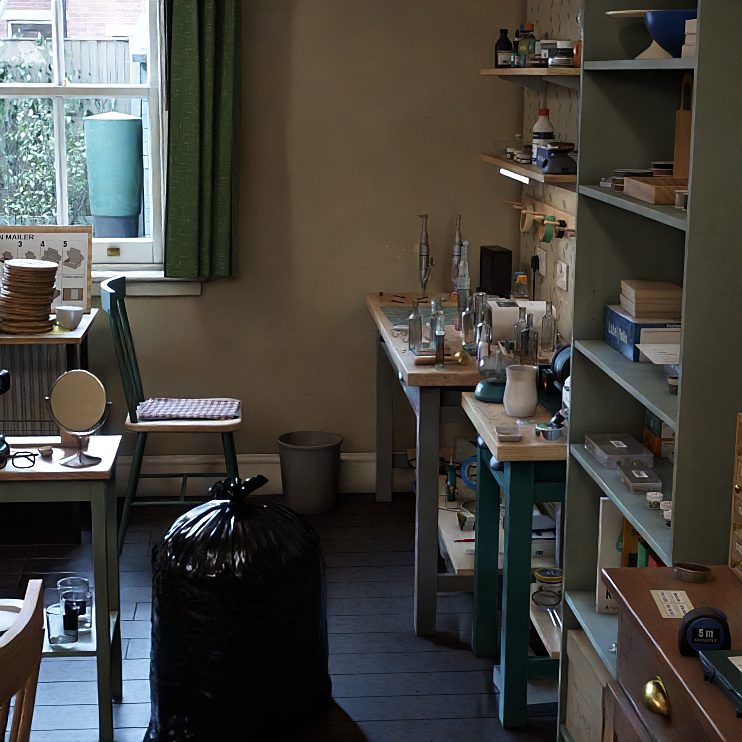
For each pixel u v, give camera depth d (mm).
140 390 5228
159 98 5443
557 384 3892
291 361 5614
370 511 5486
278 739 3598
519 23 5417
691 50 2496
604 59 3199
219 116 5235
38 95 5424
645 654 2308
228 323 5564
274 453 5684
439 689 3903
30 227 5275
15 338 4792
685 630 2083
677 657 2090
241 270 5526
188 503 4978
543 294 5145
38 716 3726
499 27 5414
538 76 5057
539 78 5058
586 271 3294
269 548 3512
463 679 3968
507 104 5475
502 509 4688
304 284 5556
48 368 5457
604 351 3188
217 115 5238
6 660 1843
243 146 5431
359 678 3971
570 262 4704
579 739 3362
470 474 5260
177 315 5543
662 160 3255
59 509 5488
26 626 1907
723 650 2055
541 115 4522
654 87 3220
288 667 3565
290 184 5474
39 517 5388
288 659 3561
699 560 2557
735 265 2452
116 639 3816
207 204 5274
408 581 4732
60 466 3457
